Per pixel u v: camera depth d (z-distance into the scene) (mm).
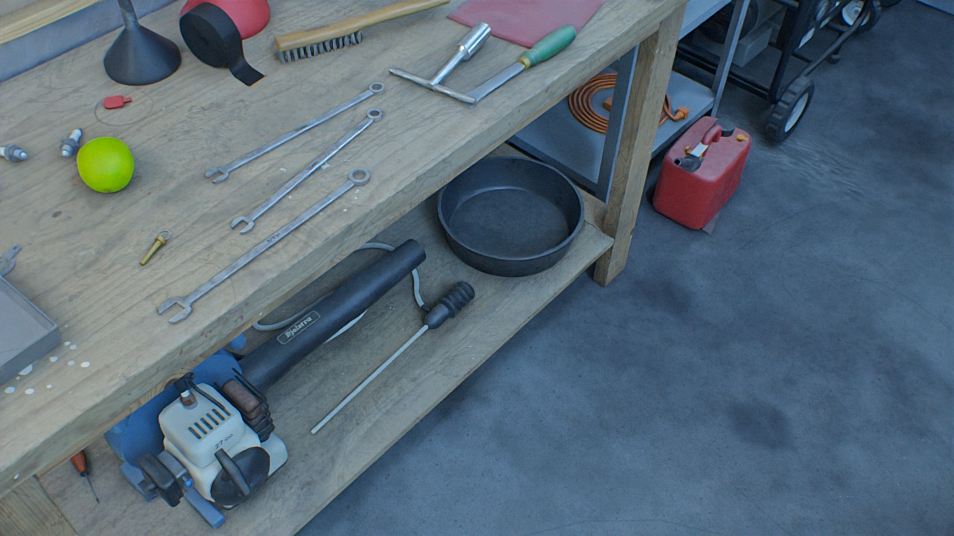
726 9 2439
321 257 1089
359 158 1179
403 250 1889
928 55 2908
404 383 1774
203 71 1296
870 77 2817
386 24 1392
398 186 1146
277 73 1299
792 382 2021
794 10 2255
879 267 2268
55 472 1621
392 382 1775
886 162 2543
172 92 1262
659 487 1835
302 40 1297
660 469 1862
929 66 2867
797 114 2578
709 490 1833
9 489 884
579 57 1348
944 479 1867
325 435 1689
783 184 2468
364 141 1203
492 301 1923
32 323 978
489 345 1843
